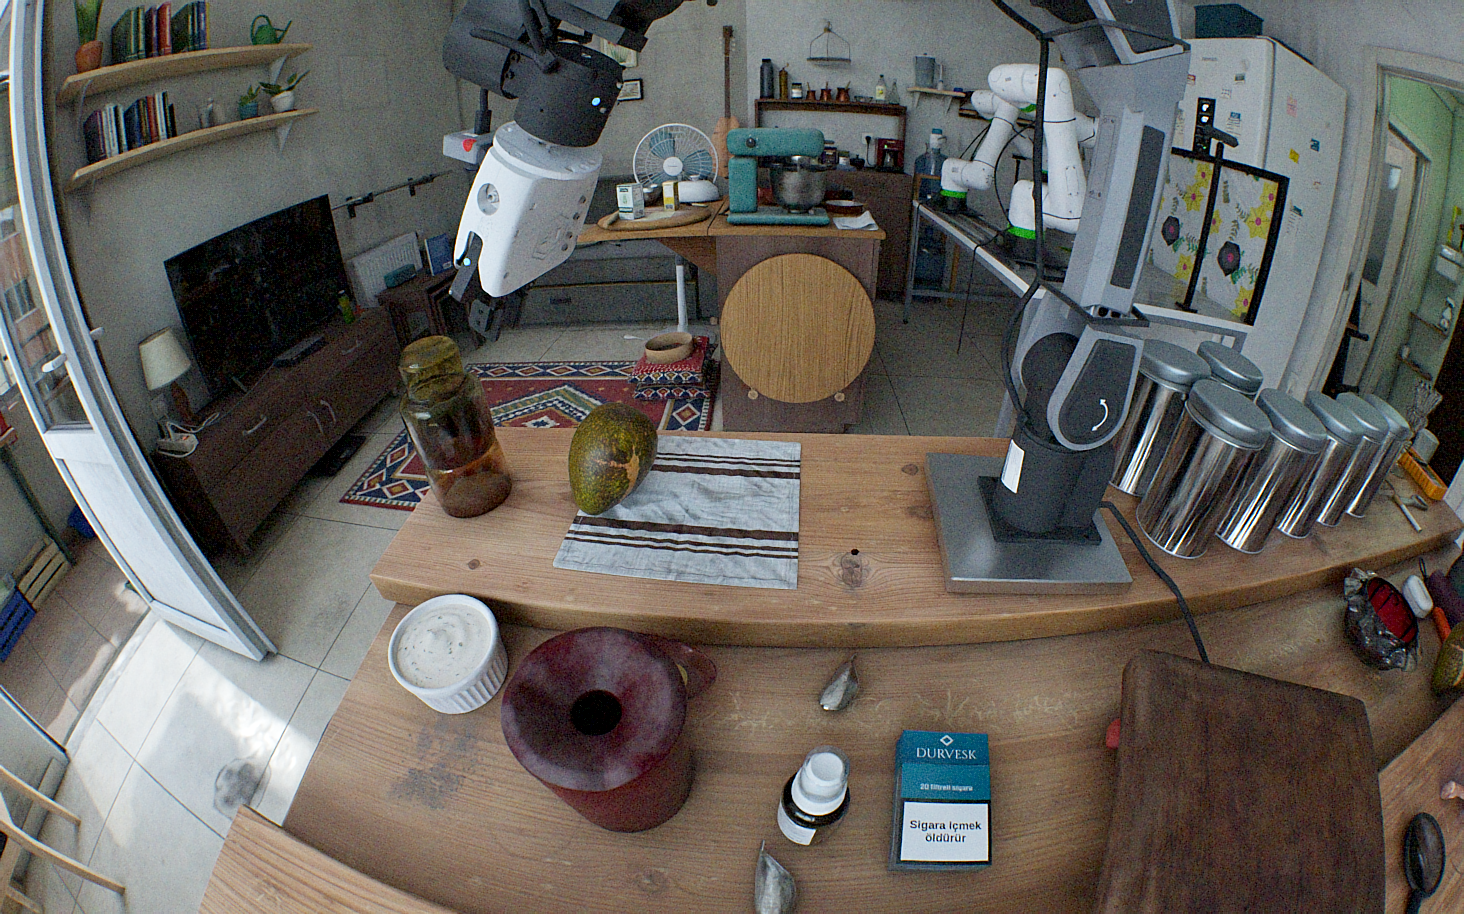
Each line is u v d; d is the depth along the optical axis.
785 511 0.441
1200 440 0.322
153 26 0.603
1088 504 0.365
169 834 0.524
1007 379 0.378
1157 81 0.188
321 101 1.752
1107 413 0.300
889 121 2.977
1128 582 0.331
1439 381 1.273
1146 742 0.212
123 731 0.686
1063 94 1.053
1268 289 1.376
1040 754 0.275
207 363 1.295
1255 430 0.281
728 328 1.738
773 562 0.393
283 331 1.694
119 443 0.636
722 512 0.442
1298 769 0.155
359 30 1.823
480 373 2.576
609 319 2.986
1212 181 1.047
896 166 2.953
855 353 1.743
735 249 1.637
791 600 0.363
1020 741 0.286
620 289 2.875
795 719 0.319
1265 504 0.322
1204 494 0.327
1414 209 1.137
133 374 1.038
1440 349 1.243
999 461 0.465
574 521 0.433
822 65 2.807
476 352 2.831
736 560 0.396
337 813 0.227
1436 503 0.329
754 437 0.537
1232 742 0.191
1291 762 0.162
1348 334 1.453
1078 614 0.335
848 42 2.701
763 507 0.446
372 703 0.306
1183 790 0.179
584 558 0.398
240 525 1.329
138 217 0.937
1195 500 0.335
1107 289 0.272
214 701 0.909
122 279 0.927
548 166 0.284
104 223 0.786
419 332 2.813
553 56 0.229
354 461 1.935
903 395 2.298
